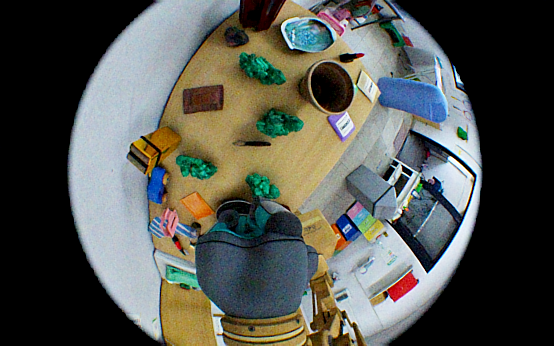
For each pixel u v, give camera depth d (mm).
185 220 375
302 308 1810
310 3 370
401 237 1251
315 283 492
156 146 164
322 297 330
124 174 145
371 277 1289
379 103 1240
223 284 51
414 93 608
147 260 317
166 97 204
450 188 1327
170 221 297
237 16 137
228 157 313
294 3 125
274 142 323
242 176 347
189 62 176
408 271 689
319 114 312
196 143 275
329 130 340
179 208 347
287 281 50
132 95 89
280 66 234
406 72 996
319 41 202
